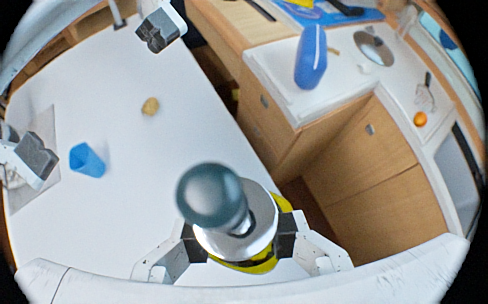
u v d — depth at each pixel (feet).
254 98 2.014
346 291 0.167
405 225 1.935
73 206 1.549
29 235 1.389
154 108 1.784
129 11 3.456
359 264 3.238
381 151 2.002
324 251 0.251
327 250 0.252
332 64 1.729
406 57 1.921
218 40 2.152
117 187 1.636
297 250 0.303
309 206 4.234
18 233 1.372
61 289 0.164
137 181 1.663
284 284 0.193
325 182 3.414
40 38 0.201
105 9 3.088
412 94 1.694
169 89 1.985
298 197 4.297
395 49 1.949
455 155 1.657
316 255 0.266
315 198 3.991
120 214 1.559
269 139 2.141
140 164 1.714
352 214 2.988
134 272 0.235
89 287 0.178
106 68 2.097
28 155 0.174
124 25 2.355
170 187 1.658
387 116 1.742
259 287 0.193
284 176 3.348
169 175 1.692
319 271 0.224
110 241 1.474
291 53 1.744
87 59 2.169
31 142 0.176
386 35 2.042
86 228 1.492
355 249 3.226
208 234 0.255
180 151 1.766
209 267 1.455
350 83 1.661
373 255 2.743
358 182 2.592
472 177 1.454
